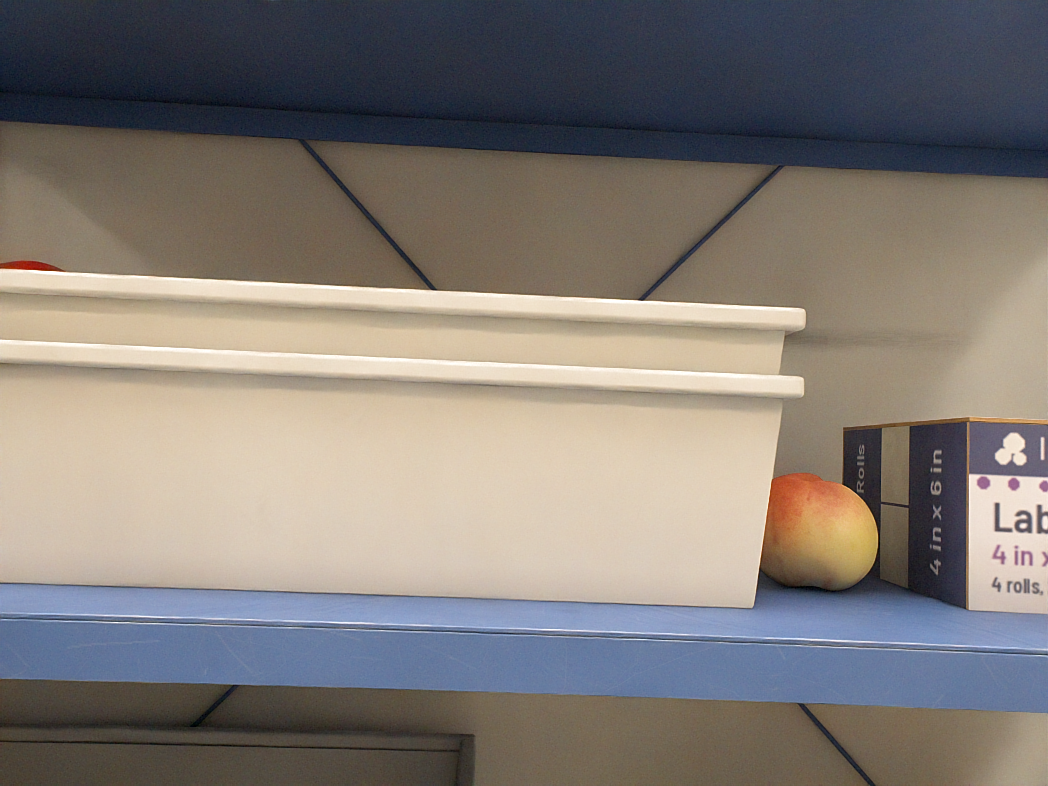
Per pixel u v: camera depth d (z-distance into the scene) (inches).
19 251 32.74
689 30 25.66
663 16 24.91
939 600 22.06
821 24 25.04
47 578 18.88
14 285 18.48
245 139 33.33
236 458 18.94
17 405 18.76
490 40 26.78
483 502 19.16
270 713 32.02
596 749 32.38
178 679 15.94
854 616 19.11
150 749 29.39
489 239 33.45
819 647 16.42
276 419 18.95
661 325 19.32
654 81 29.19
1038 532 20.83
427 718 32.22
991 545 20.82
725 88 29.52
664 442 19.26
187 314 18.96
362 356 18.78
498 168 33.64
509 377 18.76
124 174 33.07
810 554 21.89
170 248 32.96
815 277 33.84
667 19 25.07
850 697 16.39
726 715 32.64
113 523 18.89
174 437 18.89
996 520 20.86
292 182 33.30
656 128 33.31
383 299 18.76
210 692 31.99
